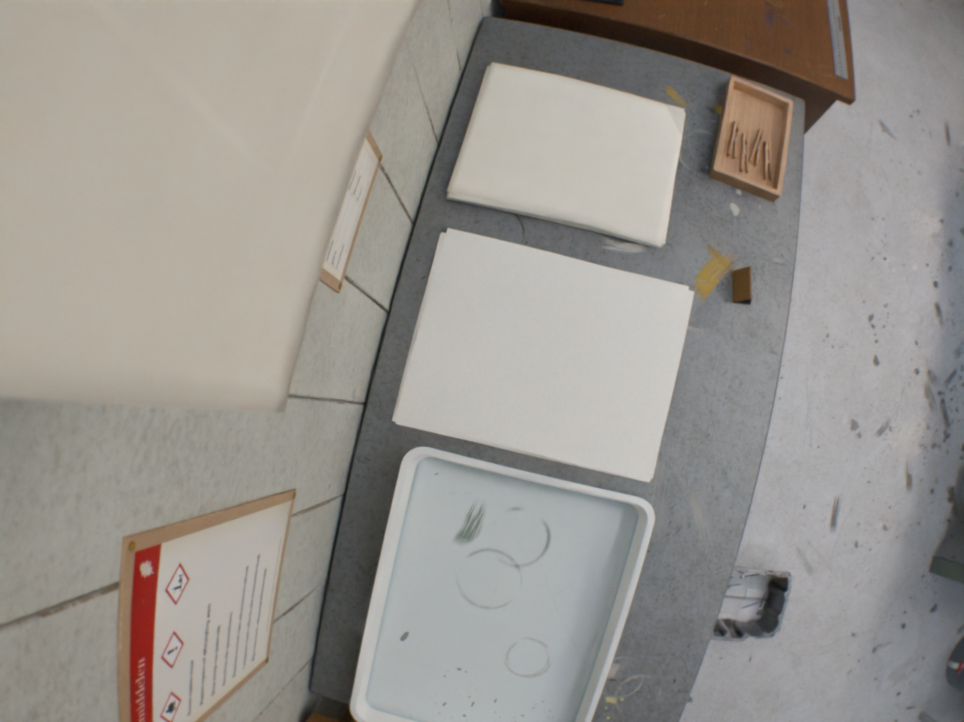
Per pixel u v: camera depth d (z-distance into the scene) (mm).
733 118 857
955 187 1694
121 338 98
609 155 843
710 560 808
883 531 1610
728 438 822
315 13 132
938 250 1677
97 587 281
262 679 606
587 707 745
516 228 857
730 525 811
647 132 845
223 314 138
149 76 82
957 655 1503
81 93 67
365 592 821
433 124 825
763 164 847
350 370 750
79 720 250
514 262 846
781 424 1653
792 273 838
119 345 98
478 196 846
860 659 1573
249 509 504
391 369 846
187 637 401
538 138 849
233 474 467
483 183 847
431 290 847
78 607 260
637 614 805
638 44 967
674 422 827
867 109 1728
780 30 875
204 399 137
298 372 573
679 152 859
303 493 664
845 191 1705
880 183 1704
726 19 879
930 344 1653
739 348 832
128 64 75
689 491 818
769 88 865
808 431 1648
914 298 1667
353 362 755
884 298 1672
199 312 126
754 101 858
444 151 871
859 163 1712
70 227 75
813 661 1582
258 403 171
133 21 71
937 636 1561
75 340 84
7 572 198
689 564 809
